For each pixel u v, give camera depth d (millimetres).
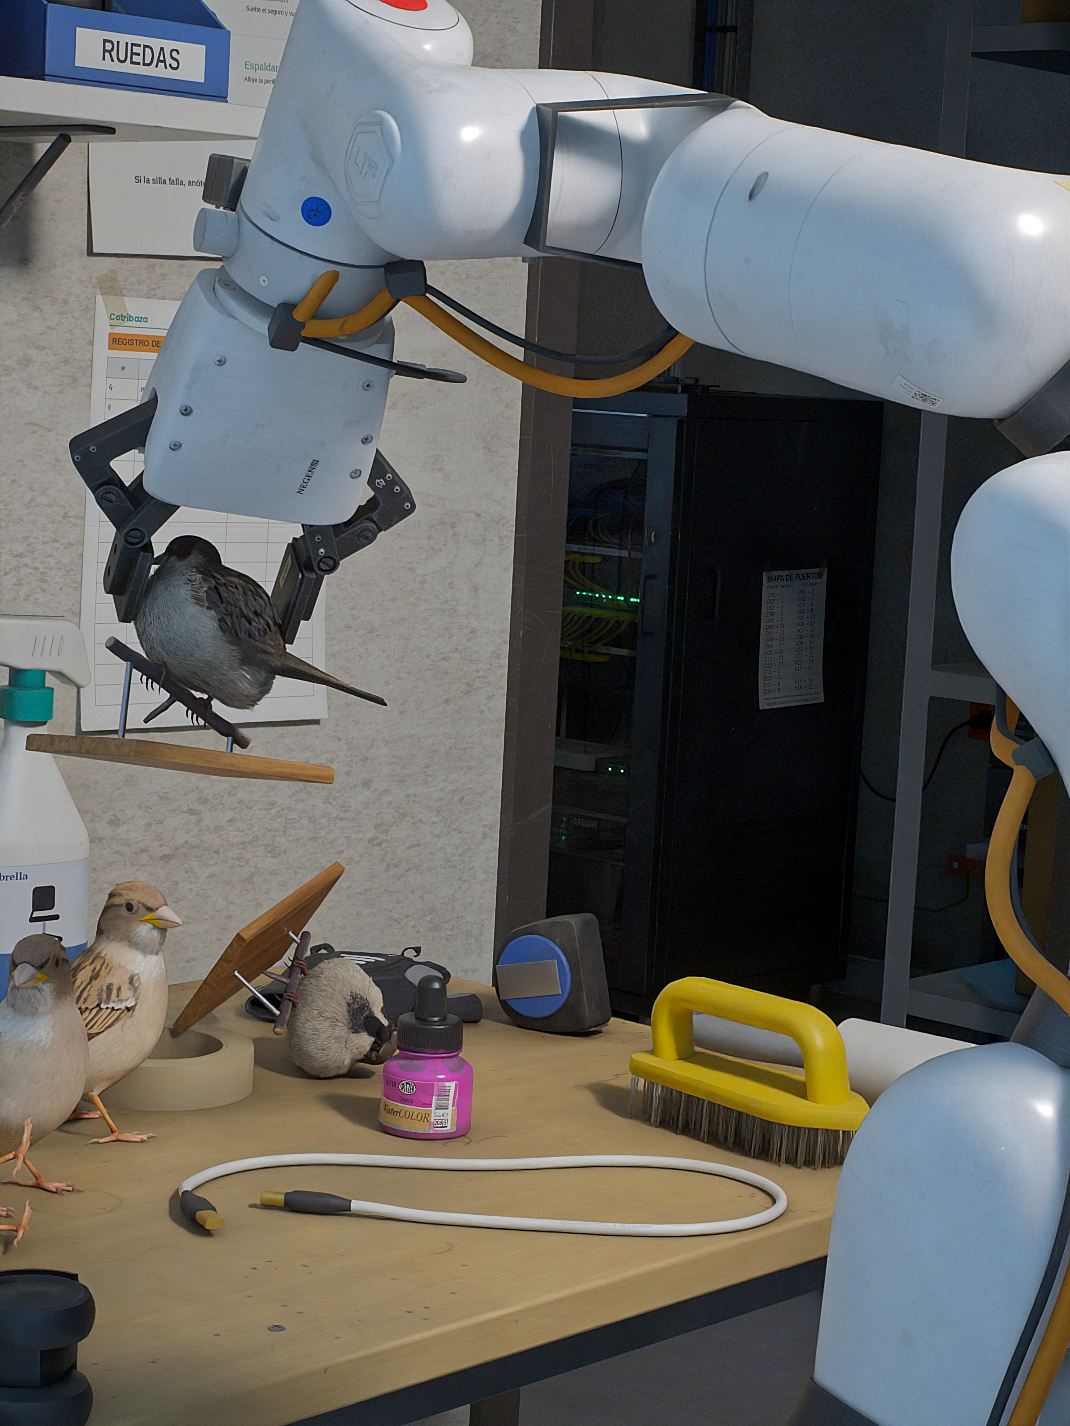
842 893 5675
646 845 5248
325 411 1286
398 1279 1382
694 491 5201
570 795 5483
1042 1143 873
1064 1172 871
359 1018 1732
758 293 1019
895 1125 901
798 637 5471
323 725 2080
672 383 5258
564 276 2187
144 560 1320
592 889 5976
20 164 1829
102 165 1874
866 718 5748
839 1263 923
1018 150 5437
